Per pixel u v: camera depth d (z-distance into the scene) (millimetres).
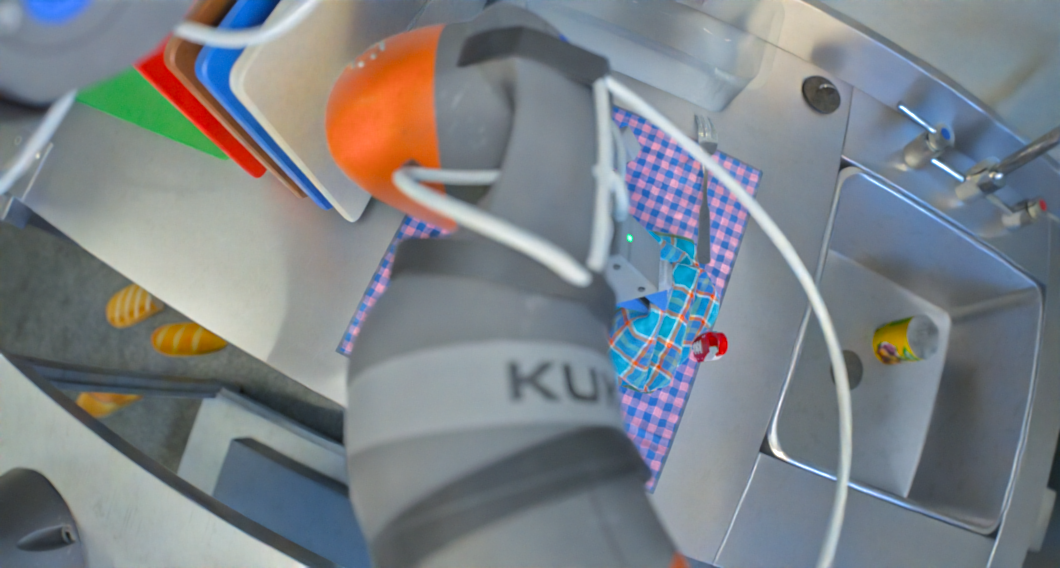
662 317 495
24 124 653
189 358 1452
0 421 569
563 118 259
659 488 544
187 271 596
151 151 635
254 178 625
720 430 559
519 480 178
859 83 655
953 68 550
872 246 777
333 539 1114
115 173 628
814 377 806
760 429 559
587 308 242
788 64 673
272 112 360
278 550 552
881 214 689
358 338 236
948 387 767
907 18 531
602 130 259
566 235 242
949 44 522
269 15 351
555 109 259
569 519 176
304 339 579
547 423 196
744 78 664
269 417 1285
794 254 294
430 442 190
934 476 707
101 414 1354
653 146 636
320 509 1130
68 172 630
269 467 1150
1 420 570
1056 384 563
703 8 681
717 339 531
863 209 702
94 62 125
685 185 625
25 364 631
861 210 707
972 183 595
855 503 535
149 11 125
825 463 772
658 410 563
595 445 196
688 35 679
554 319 224
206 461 1241
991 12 439
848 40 598
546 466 182
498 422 192
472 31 287
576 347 223
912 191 631
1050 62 430
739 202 621
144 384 971
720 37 680
